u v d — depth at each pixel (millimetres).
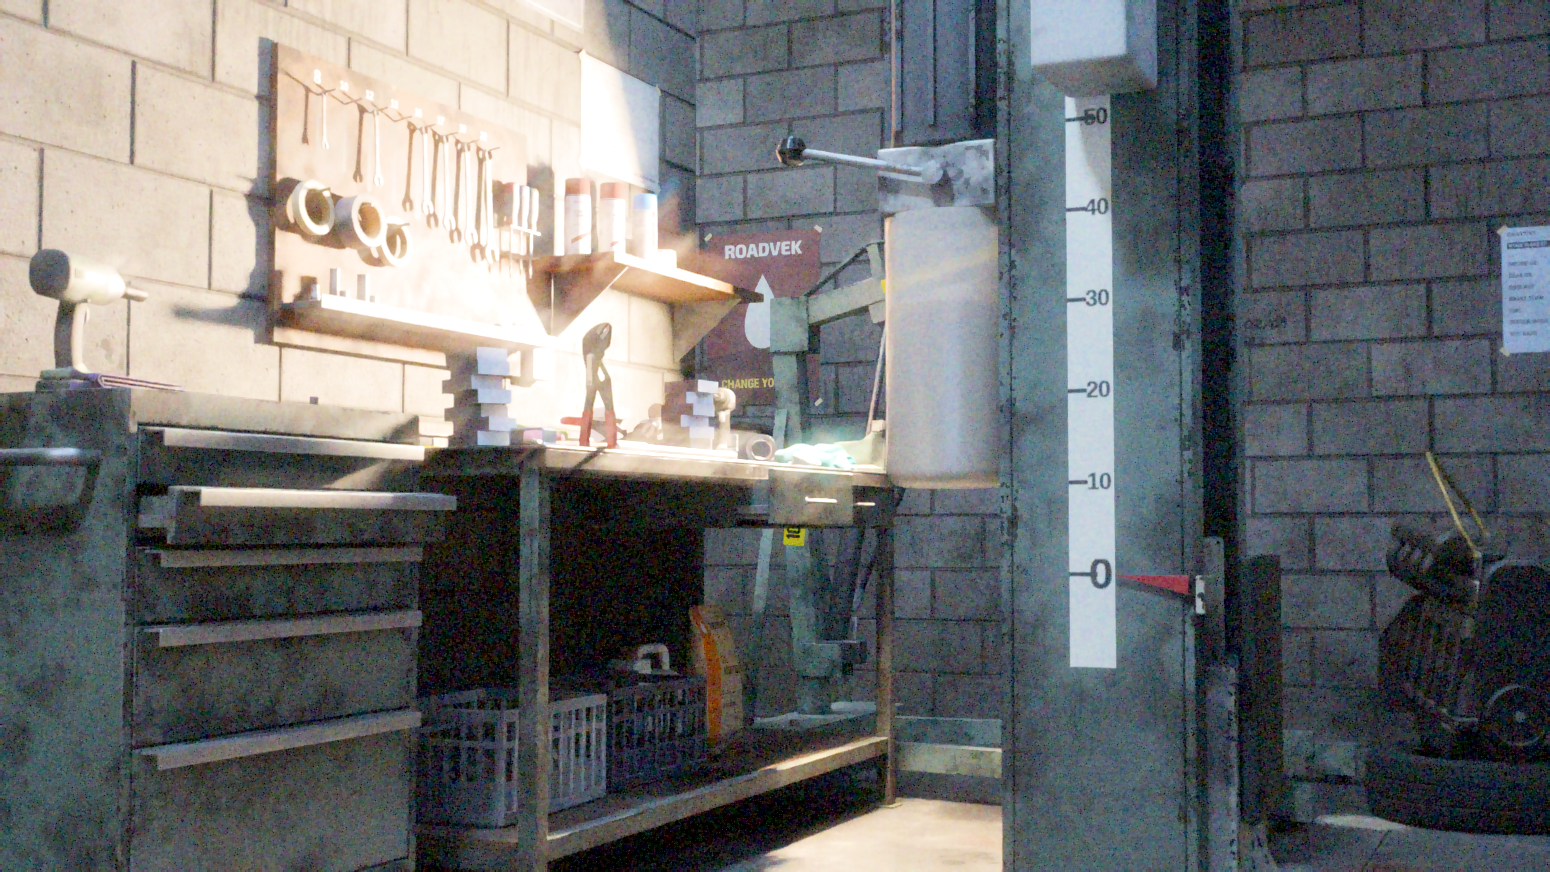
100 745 2430
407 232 3779
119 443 2441
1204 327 2144
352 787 2863
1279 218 6143
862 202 6824
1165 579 1835
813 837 4214
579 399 4501
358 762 2879
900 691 6661
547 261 4283
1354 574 5979
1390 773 4417
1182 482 1843
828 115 6907
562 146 4452
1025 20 1938
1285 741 5126
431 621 3901
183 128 3236
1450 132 5916
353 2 3697
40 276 2653
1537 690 4257
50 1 2959
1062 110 1915
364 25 3729
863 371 6788
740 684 4590
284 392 3474
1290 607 6064
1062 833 1877
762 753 4339
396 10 3832
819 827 4355
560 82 4448
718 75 7121
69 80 2993
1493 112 5861
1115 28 1736
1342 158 6062
